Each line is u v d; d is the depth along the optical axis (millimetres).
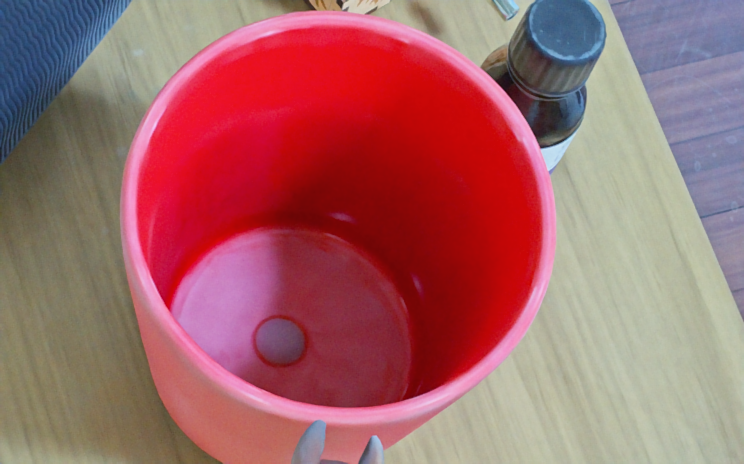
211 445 569
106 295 603
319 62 552
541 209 529
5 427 583
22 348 593
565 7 571
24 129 579
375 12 656
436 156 567
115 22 605
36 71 577
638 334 628
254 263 606
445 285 587
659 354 626
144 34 638
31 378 590
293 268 608
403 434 540
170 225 571
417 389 592
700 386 625
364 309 607
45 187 613
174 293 598
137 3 642
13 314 596
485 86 540
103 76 630
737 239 1682
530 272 525
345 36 544
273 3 650
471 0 663
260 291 603
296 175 595
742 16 1767
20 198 610
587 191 644
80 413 588
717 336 632
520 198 539
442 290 590
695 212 648
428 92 553
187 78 527
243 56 539
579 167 647
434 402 504
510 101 540
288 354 594
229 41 533
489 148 548
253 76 548
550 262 523
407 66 549
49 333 596
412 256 601
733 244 1680
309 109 569
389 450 600
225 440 549
